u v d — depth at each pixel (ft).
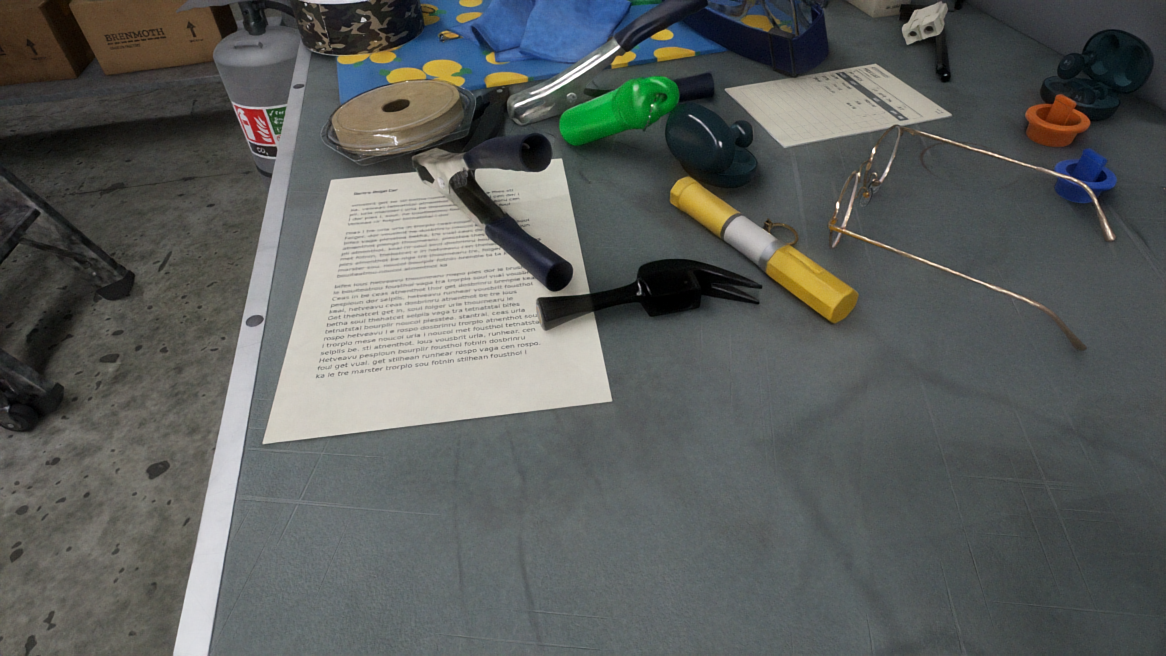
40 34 6.882
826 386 1.130
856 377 1.143
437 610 0.875
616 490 0.997
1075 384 1.120
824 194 1.539
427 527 0.961
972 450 1.031
